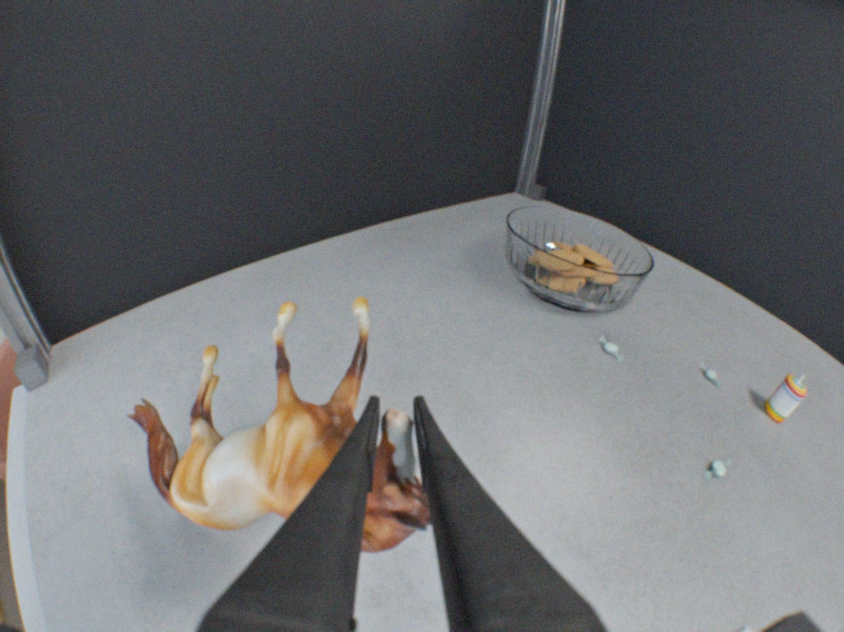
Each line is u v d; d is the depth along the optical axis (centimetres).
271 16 33.0
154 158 33.5
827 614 11.0
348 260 54.0
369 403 13.9
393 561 21.4
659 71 54.7
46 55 16.8
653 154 64.8
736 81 43.3
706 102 50.5
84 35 19.0
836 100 27.7
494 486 26.7
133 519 19.9
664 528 22.9
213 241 45.2
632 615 17.5
